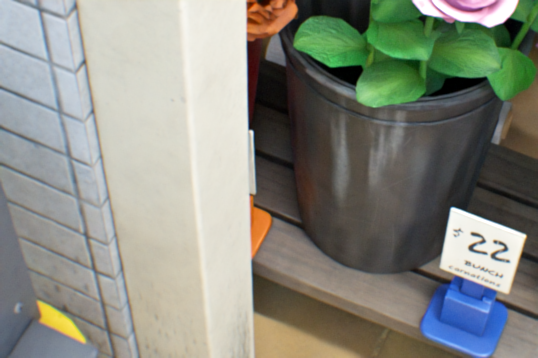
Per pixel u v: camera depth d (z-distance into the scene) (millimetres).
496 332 1044
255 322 1206
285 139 1173
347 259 1071
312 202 1035
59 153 829
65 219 897
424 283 1079
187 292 923
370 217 999
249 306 1054
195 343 985
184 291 924
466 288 1009
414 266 1081
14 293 735
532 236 1122
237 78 809
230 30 762
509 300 1075
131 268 933
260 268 1083
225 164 849
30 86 781
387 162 931
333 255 1079
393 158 926
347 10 1042
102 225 879
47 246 945
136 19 699
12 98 802
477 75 794
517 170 1173
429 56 775
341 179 968
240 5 764
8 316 736
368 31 795
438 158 936
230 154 852
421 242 1046
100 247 907
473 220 923
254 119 1186
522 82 863
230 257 942
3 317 730
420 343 1206
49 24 721
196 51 717
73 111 781
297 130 983
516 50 893
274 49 1402
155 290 944
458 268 984
